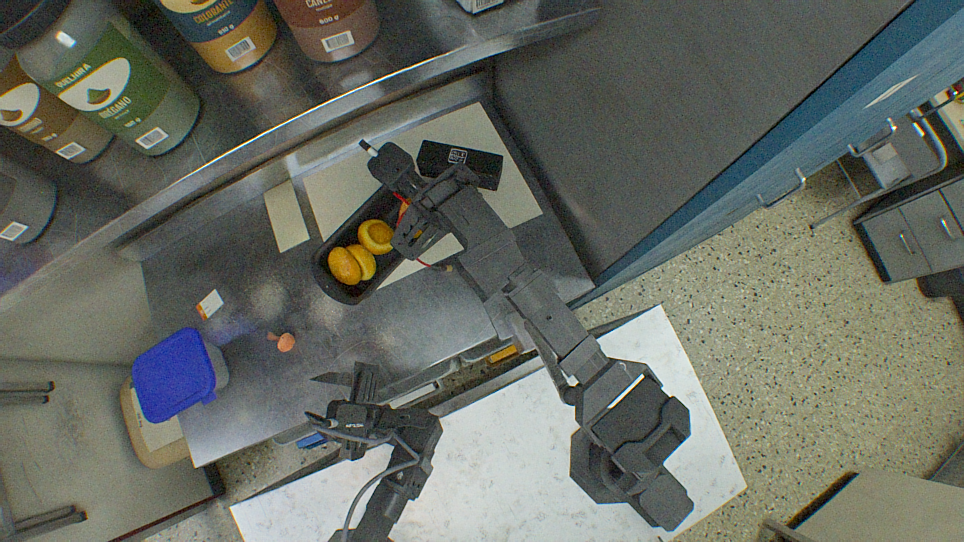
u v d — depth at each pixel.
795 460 1.498
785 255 1.718
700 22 0.276
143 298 0.925
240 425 0.691
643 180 0.480
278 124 0.320
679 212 0.441
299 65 0.335
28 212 0.275
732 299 1.668
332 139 0.758
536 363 1.470
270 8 0.355
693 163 0.375
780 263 1.709
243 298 0.748
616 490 0.679
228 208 0.779
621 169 0.519
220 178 0.707
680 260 1.706
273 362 0.720
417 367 0.723
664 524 0.687
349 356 0.726
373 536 0.433
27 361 0.838
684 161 0.387
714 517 1.451
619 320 1.030
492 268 0.422
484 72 0.779
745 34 0.243
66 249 0.293
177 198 0.325
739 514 1.450
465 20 0.346
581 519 0.740
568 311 0.434
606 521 0.738
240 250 0.770
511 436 0.780
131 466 1.059
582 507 0.746
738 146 0.306
